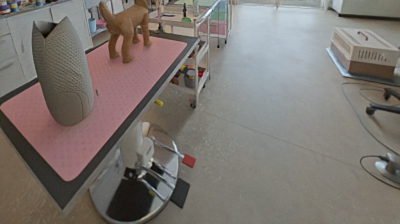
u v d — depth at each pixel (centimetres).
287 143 103.5
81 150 45.0
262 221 72.5
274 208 76.1
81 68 52.0
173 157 100.1
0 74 152.9
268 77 163.3
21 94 67.9
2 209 82.4
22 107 61.1
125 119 54.3
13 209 82.3
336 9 294.9
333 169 87.6
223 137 111.9
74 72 49.6
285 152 98.7
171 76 75.5
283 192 81.2
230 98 143.7
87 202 84.0
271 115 123.8
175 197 73.7
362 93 132.4
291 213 73.8
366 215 70.1
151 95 63.8
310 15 304.8
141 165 87.5
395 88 132.9
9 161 105.3
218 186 86.6
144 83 70.2
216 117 127.4
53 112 49.6
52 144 47.0
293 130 110.9
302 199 77.9
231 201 80.2
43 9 186.4
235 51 214.8
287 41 225.0
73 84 49.7
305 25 266.6
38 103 62.7
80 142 47.3
